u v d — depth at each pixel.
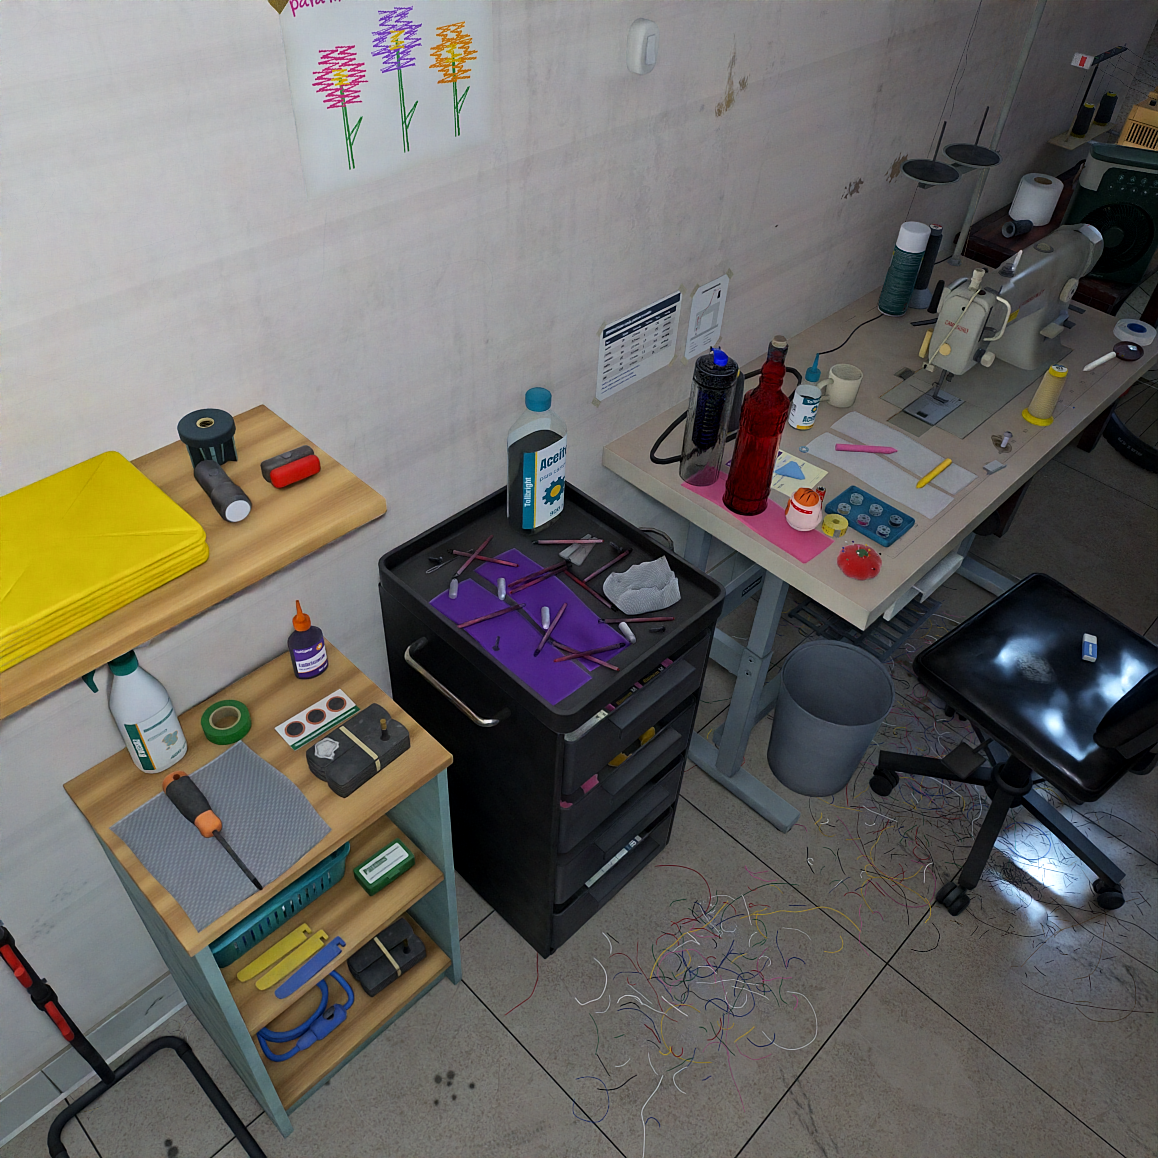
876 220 2.134
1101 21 2.454
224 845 1.196
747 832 2.068
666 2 1.340
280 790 1.271
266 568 1.007
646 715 1.387
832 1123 1.671
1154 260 2.401
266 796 1.264
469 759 1.551
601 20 1.273
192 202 1.005
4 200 0.879
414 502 1.507
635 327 1.684
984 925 1.945
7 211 0.885
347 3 1.012
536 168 1.327
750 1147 1.638
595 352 1.643
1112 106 2.607
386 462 1.415
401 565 1.482
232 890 1.169
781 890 1.976
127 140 0.928
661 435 1.760
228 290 1.087
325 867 1.438
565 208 1.408
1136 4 2.562
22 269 0.920
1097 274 2.300
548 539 1.544
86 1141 1.593
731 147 1.618
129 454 1.105
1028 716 1.735
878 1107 1.693
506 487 1.581
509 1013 1.774
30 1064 1.546
